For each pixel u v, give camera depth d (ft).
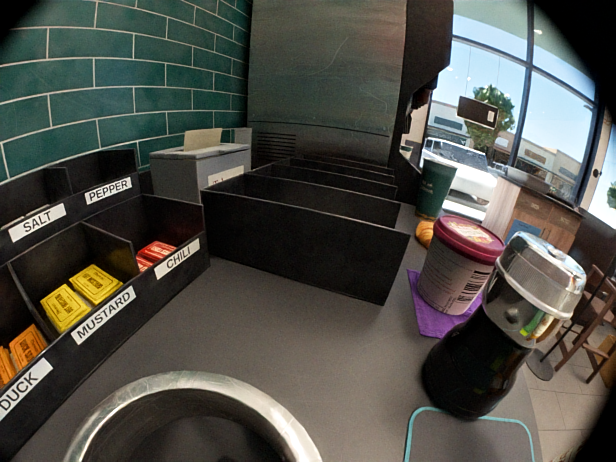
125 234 1.059
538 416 2.192
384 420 0.548
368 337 0.822
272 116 2.411
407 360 0.728
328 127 2.253
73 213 0.763
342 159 2.175
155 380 0.603
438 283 0.904
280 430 0.524
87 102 0.981
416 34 1.412
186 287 0.998
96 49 0.846
